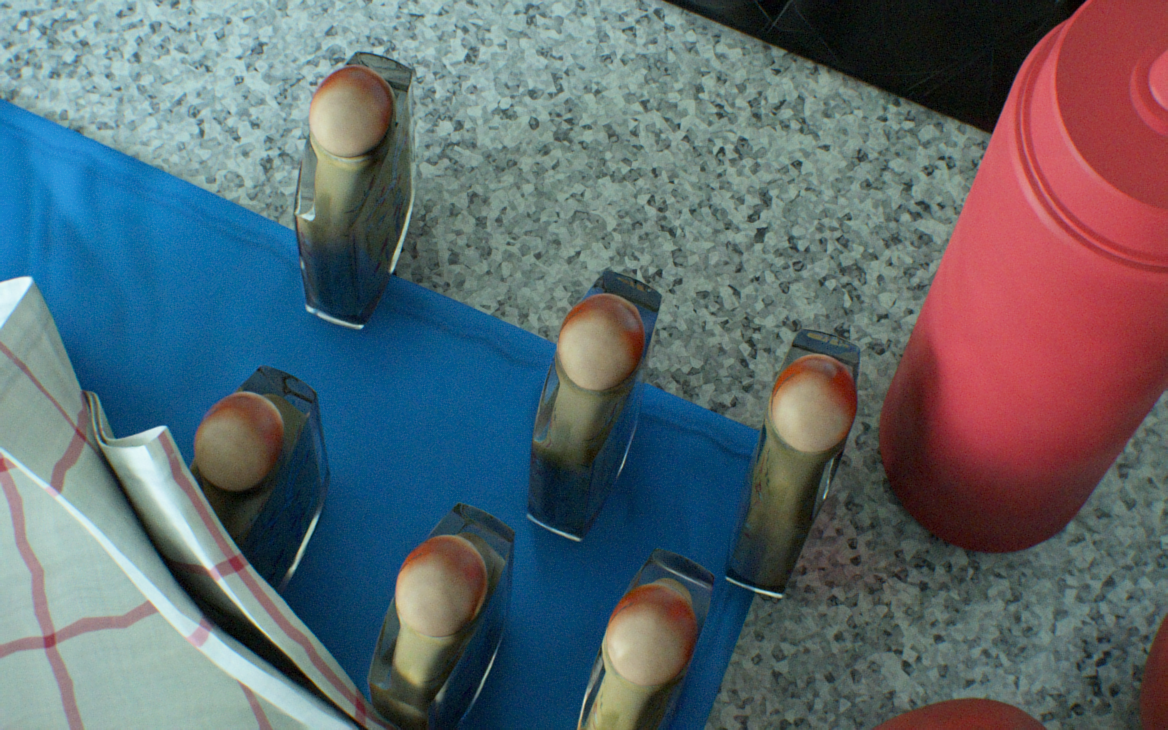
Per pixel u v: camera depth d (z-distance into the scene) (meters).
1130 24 0.410
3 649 0.530
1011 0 0.602
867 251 0.581
